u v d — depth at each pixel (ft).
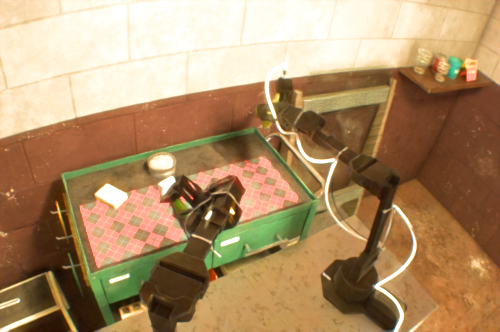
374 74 5.782
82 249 3.472
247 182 4.410
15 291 4.650
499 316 6.694
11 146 3.723
